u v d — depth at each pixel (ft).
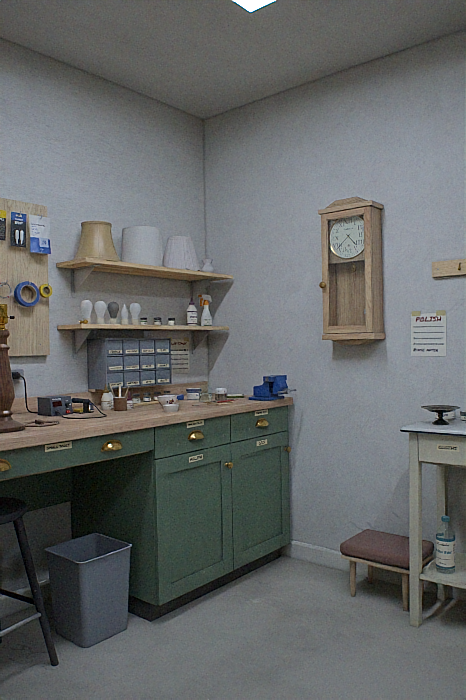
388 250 9.200
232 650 7.258
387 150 9.168
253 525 9.579
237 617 8.165
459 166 8.443
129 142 10.206
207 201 11.675
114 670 6.822
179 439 8.240
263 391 9.916
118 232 10.008
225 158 11.348
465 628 7.631
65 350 9.167
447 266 8.526
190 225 11.392
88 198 9.526
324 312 9.499
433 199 8.709
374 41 8.685
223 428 8.978
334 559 9.892
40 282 8.714
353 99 9.530
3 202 8.252
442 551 7.691
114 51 8.849
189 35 8.440
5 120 8.381
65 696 6.288
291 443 10.477
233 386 11.331
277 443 10.079
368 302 8.988
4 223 8.143
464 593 8.464
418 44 8.774
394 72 9.052
